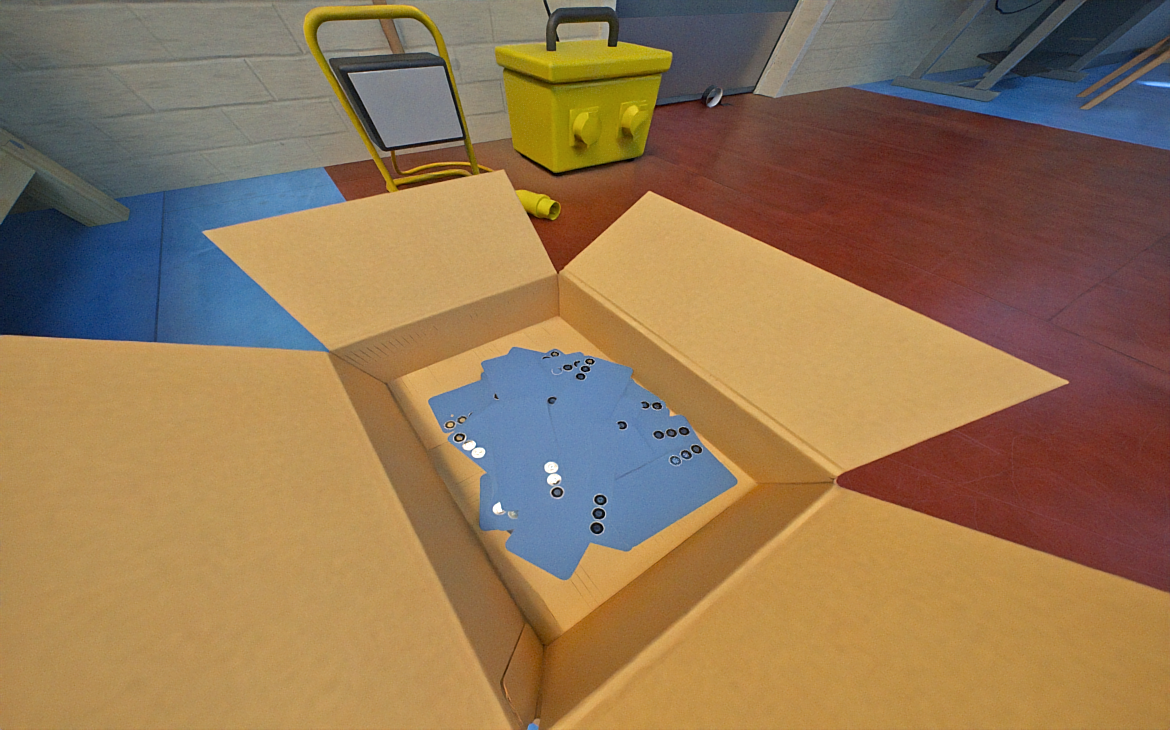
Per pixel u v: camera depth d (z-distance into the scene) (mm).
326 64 446
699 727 127
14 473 121
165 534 131
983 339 438
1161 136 1000
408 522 193
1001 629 121
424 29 649
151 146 619
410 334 319
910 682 117
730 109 1128
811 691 125
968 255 567
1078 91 1368
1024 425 356
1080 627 114
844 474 319
